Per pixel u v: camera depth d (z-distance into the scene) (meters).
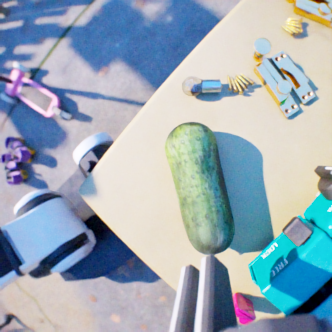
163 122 0.254
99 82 1.054
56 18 1.115
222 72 0.239
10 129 1.196
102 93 1.052
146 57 1.001
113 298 1.072
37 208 0.423
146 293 1.030
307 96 0.214
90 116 1.068
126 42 1.021
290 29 0.215
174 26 0.969
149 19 0.994
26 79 1.082
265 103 0.230
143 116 0.259
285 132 0.226
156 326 1.027
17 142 1.106
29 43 1.161
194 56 0.245
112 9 1.035
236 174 0.239
